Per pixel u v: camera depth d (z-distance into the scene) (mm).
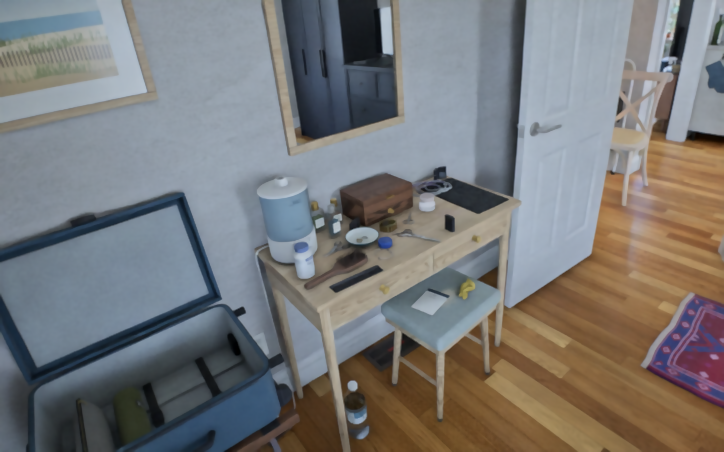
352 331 1915
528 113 1681
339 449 1542
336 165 1571
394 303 1578
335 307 1210
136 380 1187
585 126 1965
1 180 982
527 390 1692
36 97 964
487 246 2374
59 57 966
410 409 1669
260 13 1227
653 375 1683
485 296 1563
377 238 1386
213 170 1297
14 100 940
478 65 1855
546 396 1656
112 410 1145
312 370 1825
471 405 1657
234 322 1201
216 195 1329
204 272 1283
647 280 2227
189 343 1254
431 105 1762
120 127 1105
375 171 1695
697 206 2881
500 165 2198
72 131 1041
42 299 1052
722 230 2579
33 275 1038
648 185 3249
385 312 1569
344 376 1853
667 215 2812
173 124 1184
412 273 1370
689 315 1947
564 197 2072
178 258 1233
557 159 1923
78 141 1056
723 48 3570
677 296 2088
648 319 1969
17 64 922
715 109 3778
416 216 1546
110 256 1133
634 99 3224
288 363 1749
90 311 1115
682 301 2037
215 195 1327
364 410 1516
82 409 1004
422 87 1700
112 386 1149
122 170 1142
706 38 3616
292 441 1588
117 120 1095
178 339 1227
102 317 1132
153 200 1194
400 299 1596
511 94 2063
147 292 1192
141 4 1041
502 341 1948
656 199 3031
